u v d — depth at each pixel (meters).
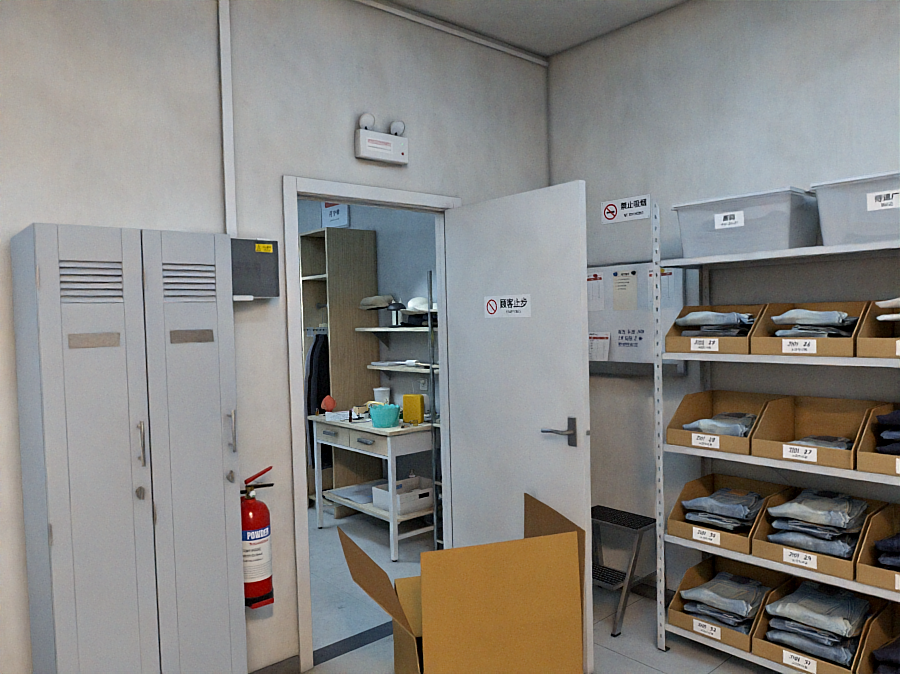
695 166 3.179
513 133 3.663
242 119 2.638
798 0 2.792
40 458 1.864
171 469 2.036
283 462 2.771
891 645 2.389
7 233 2.122
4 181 2.115
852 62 2.649
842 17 2.668
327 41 2.888
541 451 2.882
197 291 2.089
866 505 2.583
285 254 2.757
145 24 2.392
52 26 2.198
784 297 2.893
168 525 2.031
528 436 2.940
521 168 3.708
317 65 2.857
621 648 2.956
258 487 2.584
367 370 5.170
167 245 2.022
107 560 1.918
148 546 1.993
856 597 2.697
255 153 2.676
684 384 3.273
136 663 1.972
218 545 2.135
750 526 2.949
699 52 3.137
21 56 2.141
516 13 3.256
